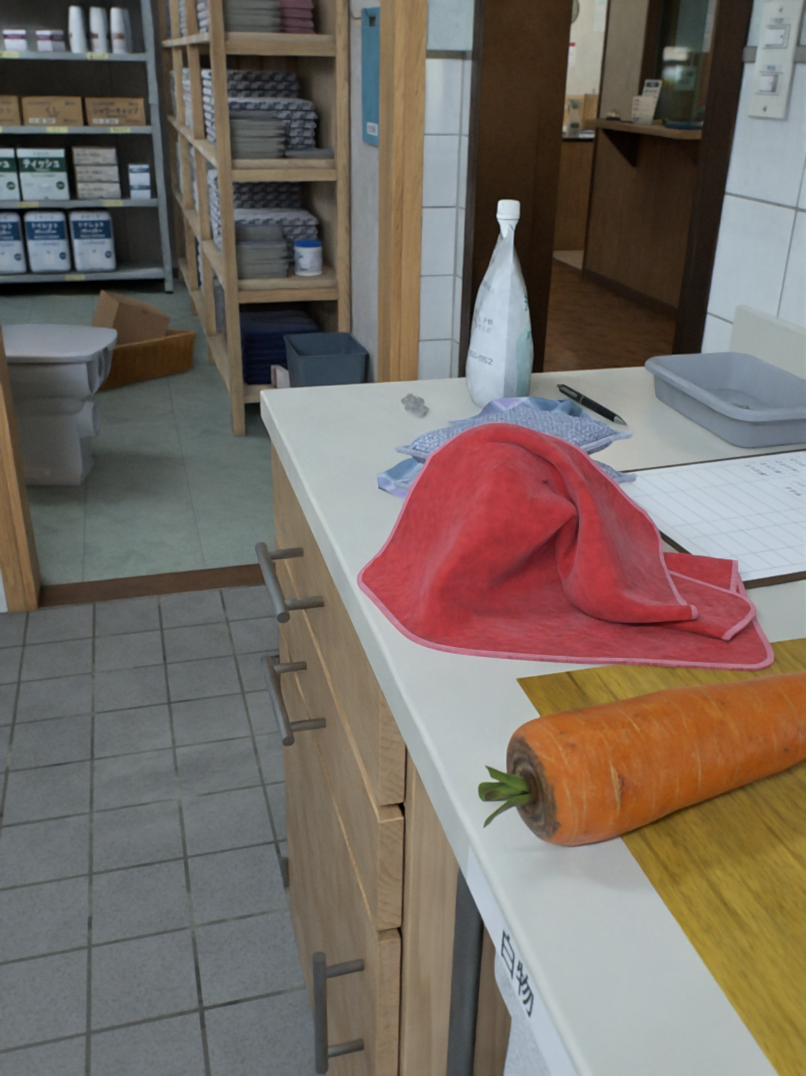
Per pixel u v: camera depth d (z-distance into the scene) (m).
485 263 2.157
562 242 7.050
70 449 3.032
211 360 4.252
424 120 2.125
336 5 2.978
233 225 3.164
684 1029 0.378
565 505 0.645
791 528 0.786
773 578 0.708
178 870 1.611
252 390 3.516
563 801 0.434
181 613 2.355
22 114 5.165
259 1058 1.311
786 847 0.466
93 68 5.333
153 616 2.340
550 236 2.191
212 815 1.729
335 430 0.982
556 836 0.444
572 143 6.771
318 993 0.845
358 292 3.255
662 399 1.080
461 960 0.723
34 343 2.866
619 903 0.434
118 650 2.203
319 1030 0.865
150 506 2.910
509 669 0.601
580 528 0.646
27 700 2.026
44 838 1.670
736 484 0.867
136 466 3.192
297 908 1.320
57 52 4.900
